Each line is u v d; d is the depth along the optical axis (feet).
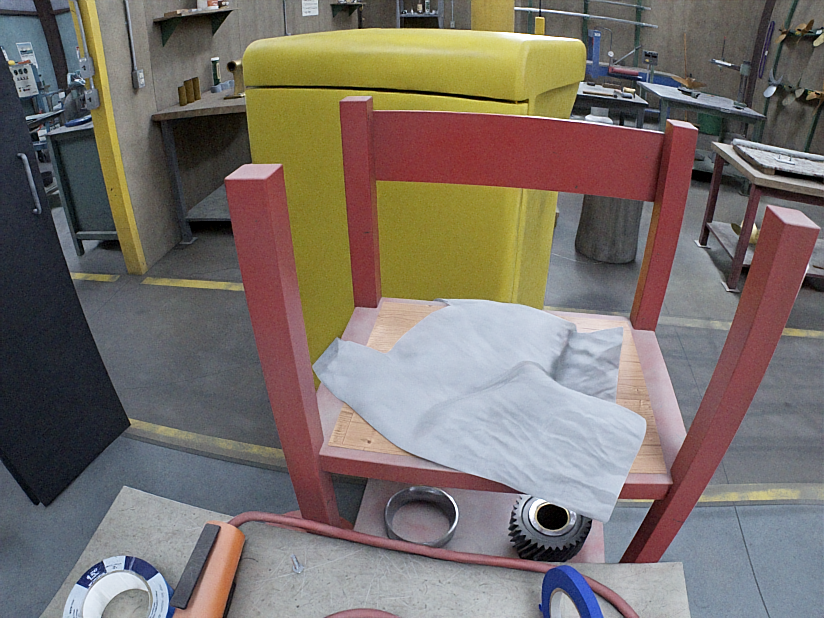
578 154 2.065
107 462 5.444
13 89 3.558
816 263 8.345
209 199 11.065
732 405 1.310
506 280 4.021
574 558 2.633
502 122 2.053
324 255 4.861
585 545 2.699
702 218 11.484
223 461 5.585
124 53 7.623
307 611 1.509
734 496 4.809
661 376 2.072
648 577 1.541
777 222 1.027
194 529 1.766
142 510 1.817
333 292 5.042
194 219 10.187
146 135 8.855
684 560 4.251
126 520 1.765
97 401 5.364
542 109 3.877
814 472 4.900
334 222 4.597
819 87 14.637
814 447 5.223
